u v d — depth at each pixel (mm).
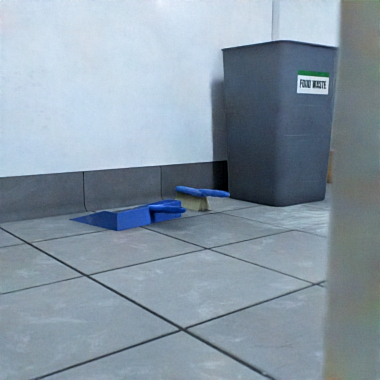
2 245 1135
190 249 1106
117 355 619
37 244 1146
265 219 1425
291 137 1578
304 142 1623
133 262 1008
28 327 699
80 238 1201
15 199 1408
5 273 936
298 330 692
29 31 1379
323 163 1706
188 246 1131
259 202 1662
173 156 1745
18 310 759
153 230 1291
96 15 1499
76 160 1514
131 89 1606
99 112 1544
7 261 1012
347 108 188
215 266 982
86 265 987
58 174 1481
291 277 917
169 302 794
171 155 1739
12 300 800
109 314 745
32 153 1425
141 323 714
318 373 577
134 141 1636
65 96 1467
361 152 185
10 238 1199
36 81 1408
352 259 193
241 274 934
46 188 1463
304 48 1552
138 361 604
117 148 1599
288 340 661
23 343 650
